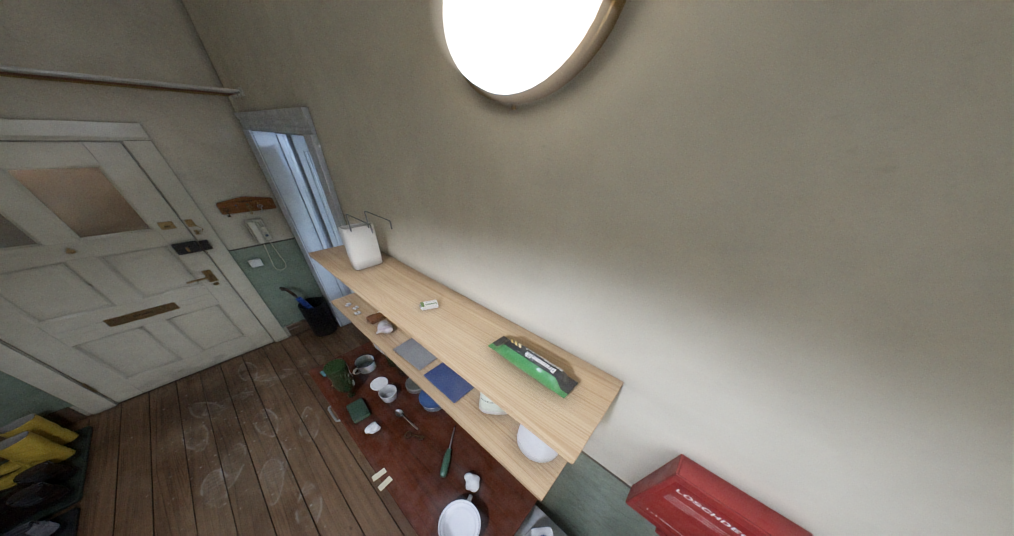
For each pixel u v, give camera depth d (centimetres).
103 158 135.0
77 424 173.4
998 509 27.5
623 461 65.6
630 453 62.4
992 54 18.0
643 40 28.9
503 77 35.2
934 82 19.7
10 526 127.9
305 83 84.3
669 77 28.9
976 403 25.3
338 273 89.2
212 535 128.8
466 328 66.3
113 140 133.8
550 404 48.2
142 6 122.8
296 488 146.6
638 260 40.3
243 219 186.3
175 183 155.0
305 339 249.9
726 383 40.1
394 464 94.9
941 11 18.4
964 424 26.4
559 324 58.2
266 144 161.4
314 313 234.8
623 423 59.2
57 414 166.9
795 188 26.6
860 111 22.3
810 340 31.3
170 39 132.0
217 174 166.5
